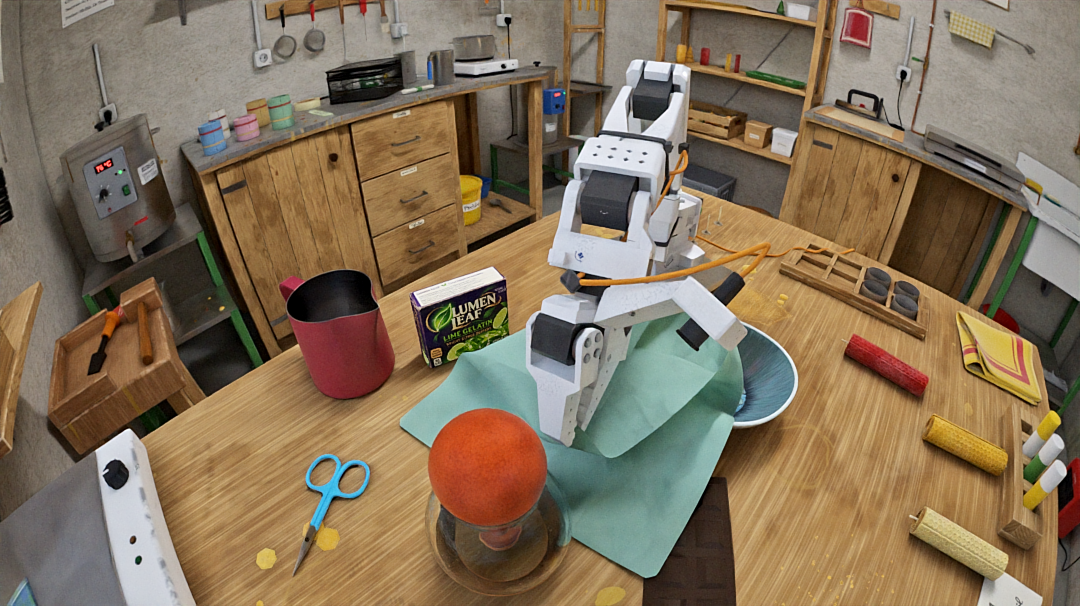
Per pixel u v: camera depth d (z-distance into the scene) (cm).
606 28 249.9
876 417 36.3
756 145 209.3
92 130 104.7
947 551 23.4
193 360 161.7
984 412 35.1
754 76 190.8
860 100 178.8
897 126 166.6
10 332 32.6
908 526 27.0
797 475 32.3
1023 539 21.7
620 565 27.5
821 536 27.7
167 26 110.5
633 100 33.6
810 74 166.8
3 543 14.8
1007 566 21.2
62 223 107.2
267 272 142.8
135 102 115.2
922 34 138.6
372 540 28.4
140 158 101.4
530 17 244.3
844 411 37.3
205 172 110.0
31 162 79.0
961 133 147.6
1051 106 102.6
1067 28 73.6
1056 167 113.2
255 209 130.1
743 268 56.9
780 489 31.4
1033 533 20.8
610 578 26.7
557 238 27.3
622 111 32.2
